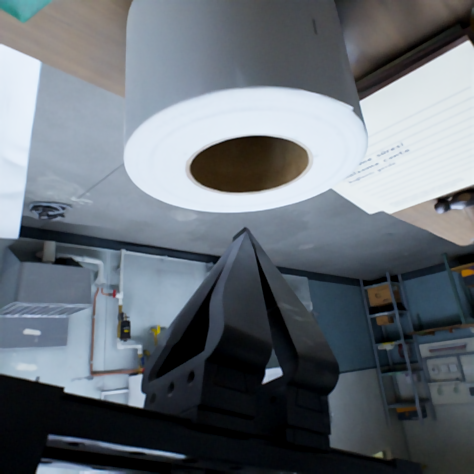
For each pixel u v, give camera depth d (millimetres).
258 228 3332
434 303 5521
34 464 82
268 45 201
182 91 195
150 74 213
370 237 3963
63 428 88
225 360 119
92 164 2099
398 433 5322
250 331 125
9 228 635
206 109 199
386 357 5760
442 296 5470
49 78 1501
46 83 1523
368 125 387
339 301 5333
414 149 443
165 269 3431
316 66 208
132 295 3123
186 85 196
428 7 290
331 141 241
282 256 4238
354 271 5373
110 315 2940
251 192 296
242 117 208
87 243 3013
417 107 368
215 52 199
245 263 160
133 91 224
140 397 2734
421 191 561
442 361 5263
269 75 194
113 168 2162
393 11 289
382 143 422
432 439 5187
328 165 269
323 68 211
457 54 308
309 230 3538
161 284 3352
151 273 3316
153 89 207
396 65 335
